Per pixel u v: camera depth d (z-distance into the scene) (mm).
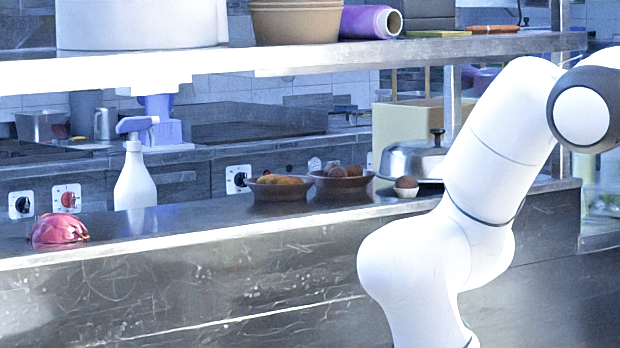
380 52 2871
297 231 2804
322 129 5473
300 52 2752
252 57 2687
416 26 3145
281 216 2814
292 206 2955
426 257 1900
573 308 3303
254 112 5779
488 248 1969
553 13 3232
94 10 2666
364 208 2897
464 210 1970
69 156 4717
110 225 2760
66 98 5486
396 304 1917
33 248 2531
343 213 2862
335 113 5728
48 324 2496
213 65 2637
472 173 1879
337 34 2833
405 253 1889
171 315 2647
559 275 3264
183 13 2685
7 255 2451
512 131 1841
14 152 4943
